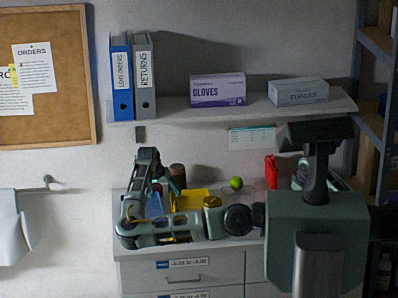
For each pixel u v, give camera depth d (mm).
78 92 2781
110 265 3188
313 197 1959
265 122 2959
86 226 3080
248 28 2764
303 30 2796
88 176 2971
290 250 1965
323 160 1905
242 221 2019
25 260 3121
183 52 2776
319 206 1961
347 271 1983
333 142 1905
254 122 2953
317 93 2732
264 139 2993
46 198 2994
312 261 1850
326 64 2874
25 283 3176
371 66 2903
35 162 2912
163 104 2770
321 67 2877
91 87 2769
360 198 1996
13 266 3127
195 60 2797
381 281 2940
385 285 2946
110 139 2907
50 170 2937
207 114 2671
